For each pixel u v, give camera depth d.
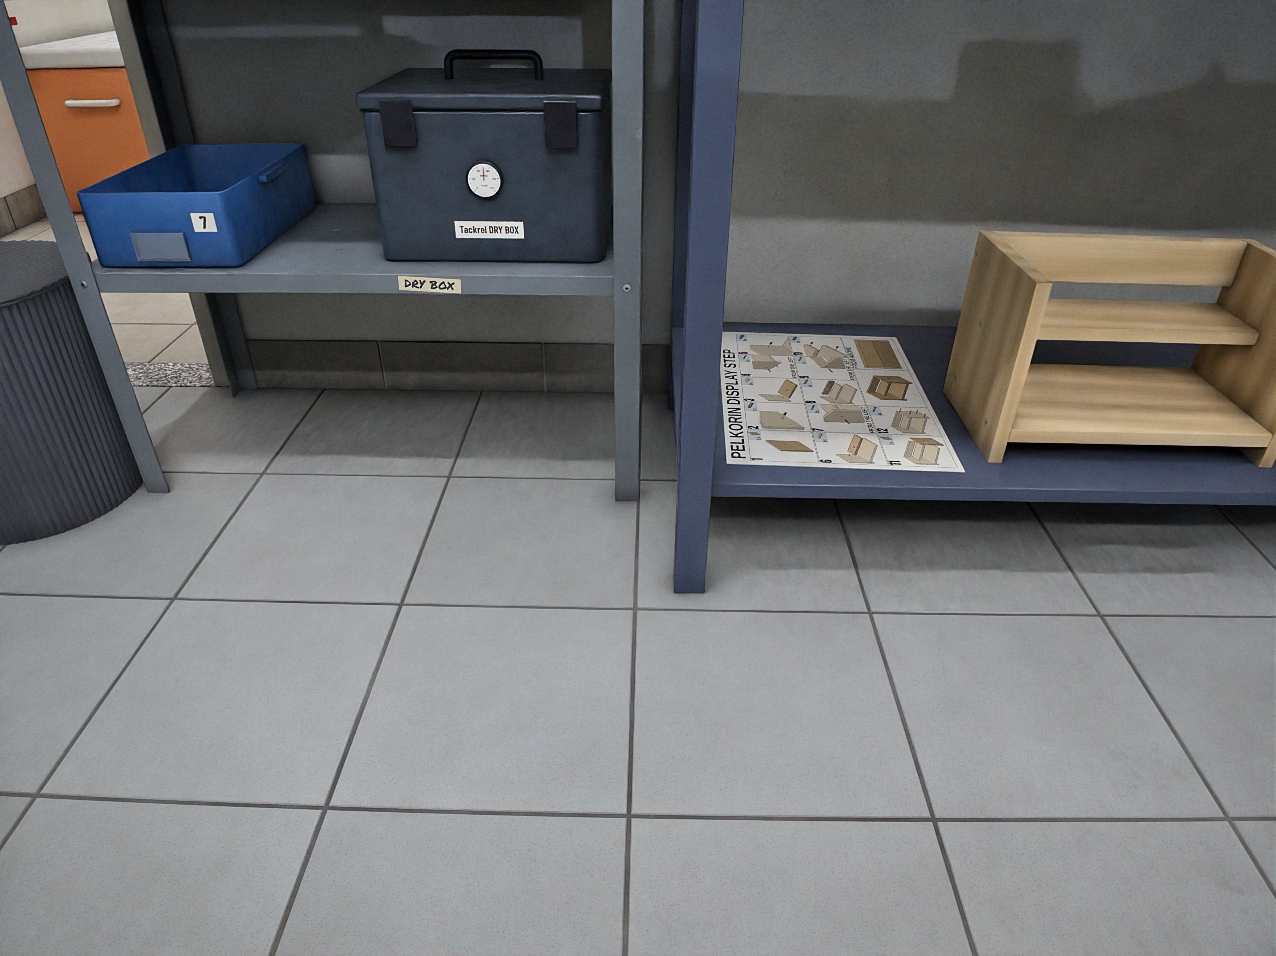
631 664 0.979
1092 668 0.976
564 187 1.055
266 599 1.065
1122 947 0.698
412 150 1.032
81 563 1.119
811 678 0.961
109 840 0.773
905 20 1.210
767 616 1.049
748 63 1.246
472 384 1.547
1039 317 0.951
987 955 0.694
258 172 1.127
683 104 1.219
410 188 1.058
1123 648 1.005
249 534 1.179
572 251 1.100
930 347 1.358
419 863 0.762
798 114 1.285
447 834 0.788
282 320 1.486
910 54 1.235
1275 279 1.029
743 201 1.360
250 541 1.166
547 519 1.218
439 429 1.436
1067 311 1.104
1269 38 1.208
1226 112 1.267
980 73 1.247
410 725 0.897
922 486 1.012
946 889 0.745
